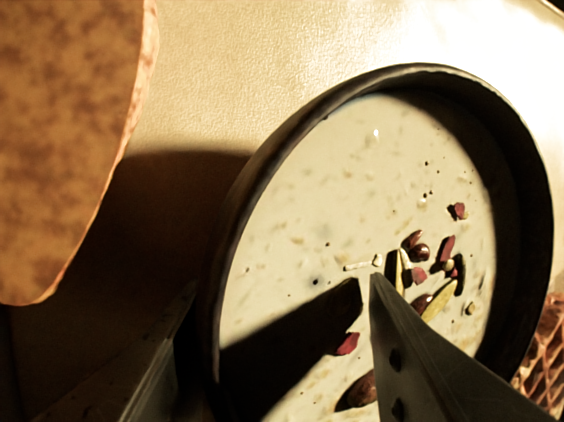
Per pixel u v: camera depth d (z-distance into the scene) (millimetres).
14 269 75
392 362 79
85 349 120
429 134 111
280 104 137
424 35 160
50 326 115
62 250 80
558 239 232
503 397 57
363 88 85
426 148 112
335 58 143
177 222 128
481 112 116
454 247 123
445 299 122
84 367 121
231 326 94
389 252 111
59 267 80
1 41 66
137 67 81
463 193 121
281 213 95
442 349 71
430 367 67
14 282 76
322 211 100
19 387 112
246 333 96
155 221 125
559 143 218
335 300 104
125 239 121
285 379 103
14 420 111
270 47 132
